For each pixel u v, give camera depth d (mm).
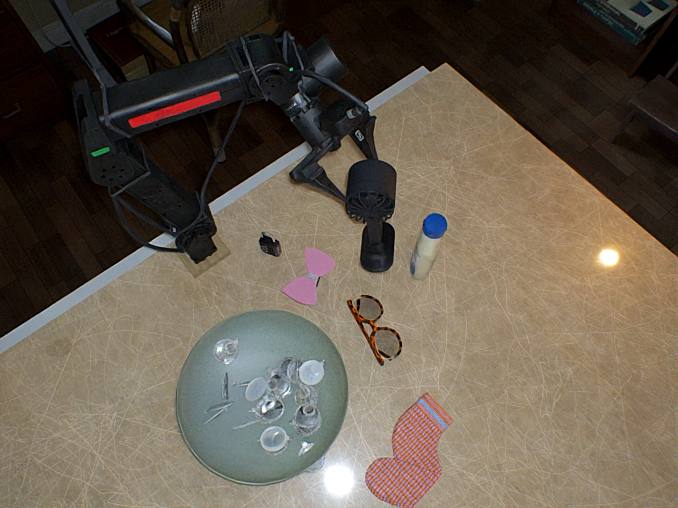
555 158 1162
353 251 1064
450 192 1124
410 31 2502
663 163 2186
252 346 943
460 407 934
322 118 708
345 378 884
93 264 1982
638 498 873
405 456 892
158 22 1886
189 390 888
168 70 665
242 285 1032
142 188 778
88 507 864
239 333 939
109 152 664
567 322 1002
